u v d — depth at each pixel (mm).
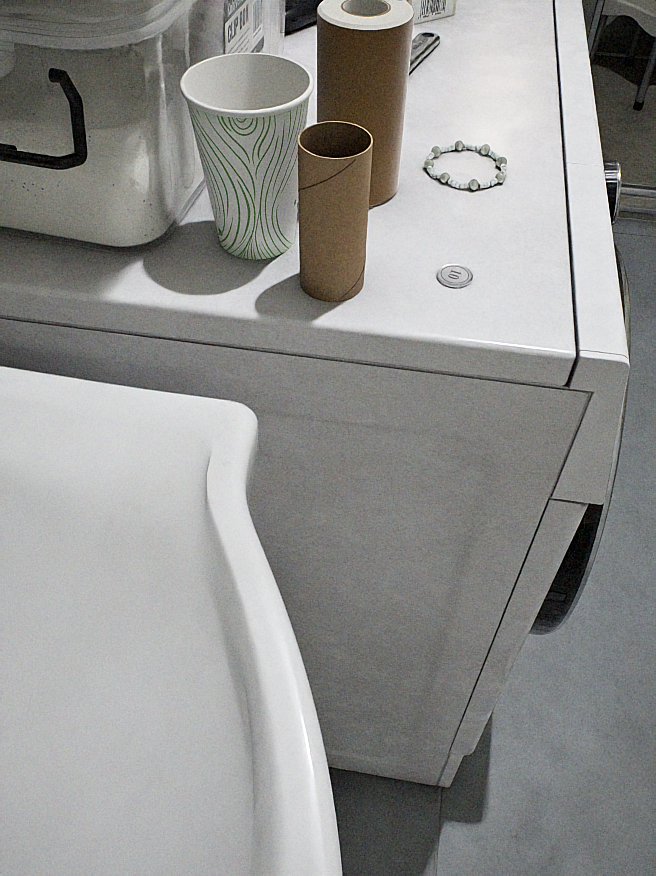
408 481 589
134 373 543
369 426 547
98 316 506
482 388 497
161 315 496
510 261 525
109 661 418
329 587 730
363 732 997
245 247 514
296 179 490
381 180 552
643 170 2191
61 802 398
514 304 495
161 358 527
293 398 535
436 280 510
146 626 413
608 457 526
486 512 596
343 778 1120
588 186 589
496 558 640
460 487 583
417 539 645
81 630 426
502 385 492
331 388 521
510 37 769
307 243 468
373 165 540
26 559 433
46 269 512
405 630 769
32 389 452
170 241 535
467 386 498
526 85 700
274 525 666
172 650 403
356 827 1077
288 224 512
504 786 1116
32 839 392
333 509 633
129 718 403
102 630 423
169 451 433
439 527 627
